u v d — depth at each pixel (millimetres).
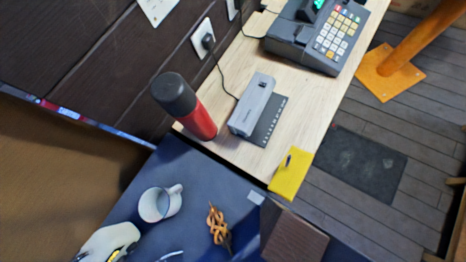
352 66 579
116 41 324
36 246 472
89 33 284
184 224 492
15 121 314
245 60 639
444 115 1348
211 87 621
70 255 576
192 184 524
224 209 491
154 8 355
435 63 1486
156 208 511
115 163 564
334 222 1220
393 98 1437
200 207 501
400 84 1453
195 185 522
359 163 1309
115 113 391
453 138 1291
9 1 205
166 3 372
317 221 1235
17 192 378
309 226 151
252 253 450
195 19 463
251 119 469
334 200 1261
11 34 218
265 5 716
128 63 363
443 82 1428
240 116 474
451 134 1301
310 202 1276
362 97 1471
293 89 579
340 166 1318
